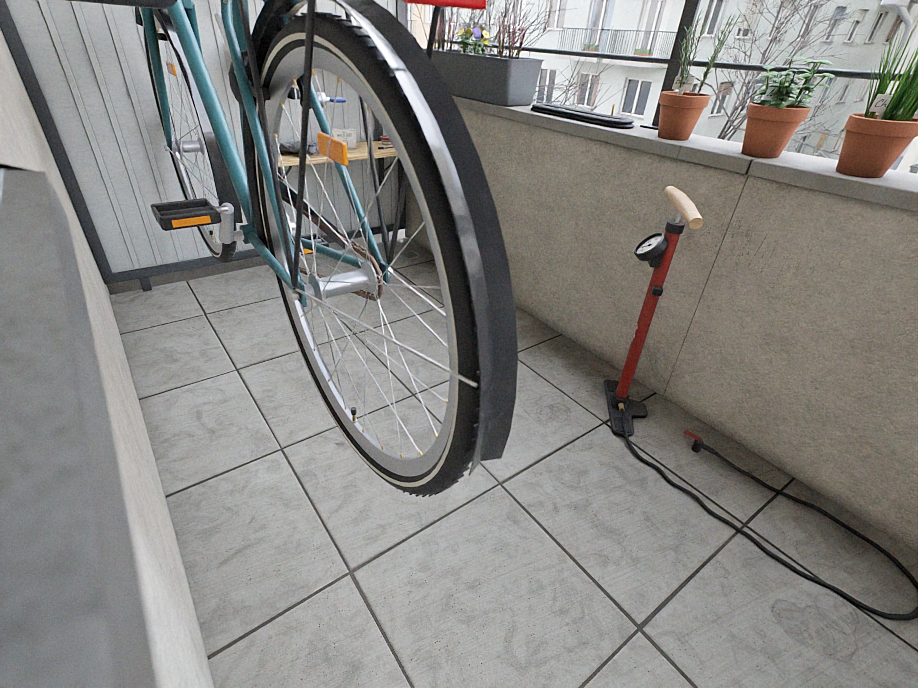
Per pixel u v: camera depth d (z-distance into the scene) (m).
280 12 0.629
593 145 1.453
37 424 0.140
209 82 1.078
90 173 1.640
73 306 0.215
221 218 0.918
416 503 1.123
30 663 0.090
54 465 0.128
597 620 0.923
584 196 1.531
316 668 0.832
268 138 0.616
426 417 1.372
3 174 0.325
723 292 1.261
